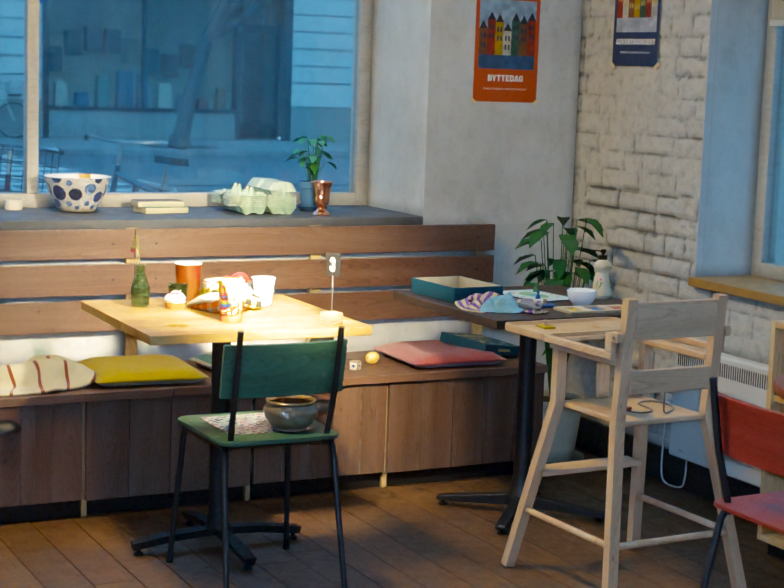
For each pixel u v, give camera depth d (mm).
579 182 6641
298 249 6067
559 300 5573
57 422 5300
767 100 5984
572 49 6577
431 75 6294
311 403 4710
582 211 6621
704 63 5889
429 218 6377
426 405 5941
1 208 6060
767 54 5976
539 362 6189
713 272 6017
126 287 5775
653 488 6059
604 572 4595
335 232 6128
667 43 6084
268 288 5195
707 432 4795
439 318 6460
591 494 5939
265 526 5177
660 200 6144
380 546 5195
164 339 4584
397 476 5971
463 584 4839
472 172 6439
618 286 6414
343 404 5781
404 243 6272
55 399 5265
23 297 5608
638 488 5177
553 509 5595
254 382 4565
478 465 6129
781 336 5165
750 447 3974
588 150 6575
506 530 5435
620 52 6345
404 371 5902
